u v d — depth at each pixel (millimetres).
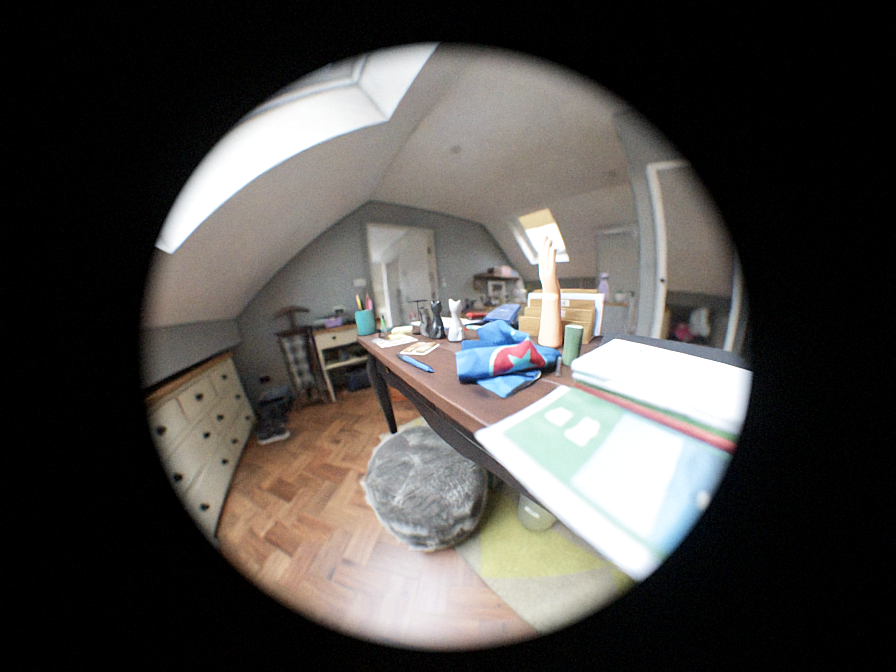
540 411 126
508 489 741
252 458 842
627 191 1209
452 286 2846
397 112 583
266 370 1502
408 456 564
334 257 1754
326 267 1727
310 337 1766
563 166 1189
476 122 803
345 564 402
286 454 951
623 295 1043
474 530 565
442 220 2490
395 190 1688
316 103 375
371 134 668
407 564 436
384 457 559
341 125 499
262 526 445
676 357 124
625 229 1603
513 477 211
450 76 423
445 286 2764
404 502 409
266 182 460
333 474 856
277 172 463
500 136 933
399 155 1124
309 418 1396
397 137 853
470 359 239
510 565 402
